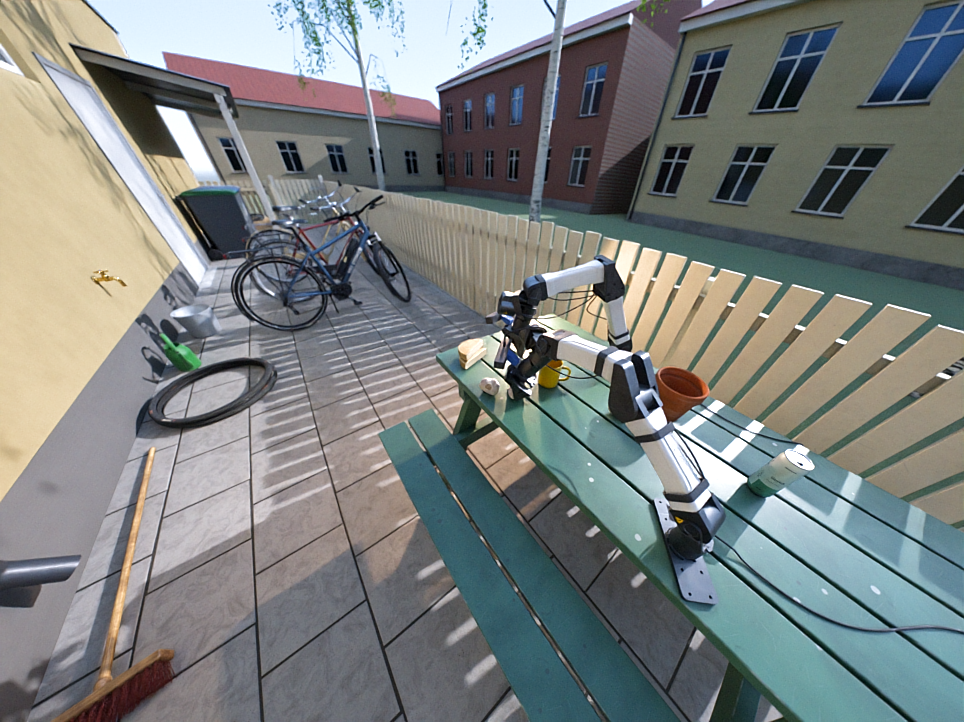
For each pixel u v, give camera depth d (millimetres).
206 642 820
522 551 752
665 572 489
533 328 703
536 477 1396
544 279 738
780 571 493
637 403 474
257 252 2525
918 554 520
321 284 2439
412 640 866
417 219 3161
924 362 738
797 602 450
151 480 1241
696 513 437
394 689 775
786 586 473
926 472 806
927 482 811
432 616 921
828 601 454
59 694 704
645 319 1413
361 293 3266
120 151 2642
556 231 1652
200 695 731
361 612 916
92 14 3380
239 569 988
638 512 582
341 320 2677
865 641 410
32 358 1082
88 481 1093
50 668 742
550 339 631
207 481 1260
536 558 739
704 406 871
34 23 2036
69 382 1197
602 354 518
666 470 475
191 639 822
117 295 1761
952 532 559
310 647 833
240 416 1606
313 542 1085
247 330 2440
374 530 1141
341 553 1061
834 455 982
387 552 1077
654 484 639
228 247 4187
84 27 2965
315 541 1089
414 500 855
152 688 714
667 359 1460
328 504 1217
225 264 4040
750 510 591
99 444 1211
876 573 491
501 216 1993
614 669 563
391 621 903
